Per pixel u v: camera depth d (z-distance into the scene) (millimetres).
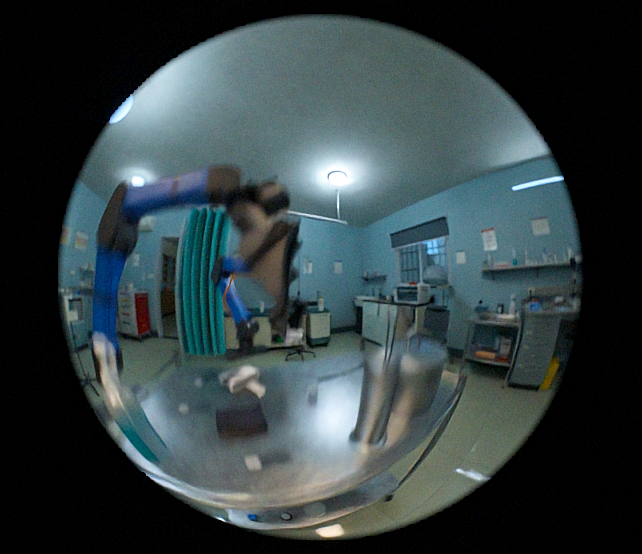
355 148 1361
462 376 227
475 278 1484
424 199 2210
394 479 226
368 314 2844
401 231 2732
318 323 2609
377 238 3456
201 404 213
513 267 846
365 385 178
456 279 1776
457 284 1758
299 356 2268
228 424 168
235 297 566
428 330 2035
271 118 920
